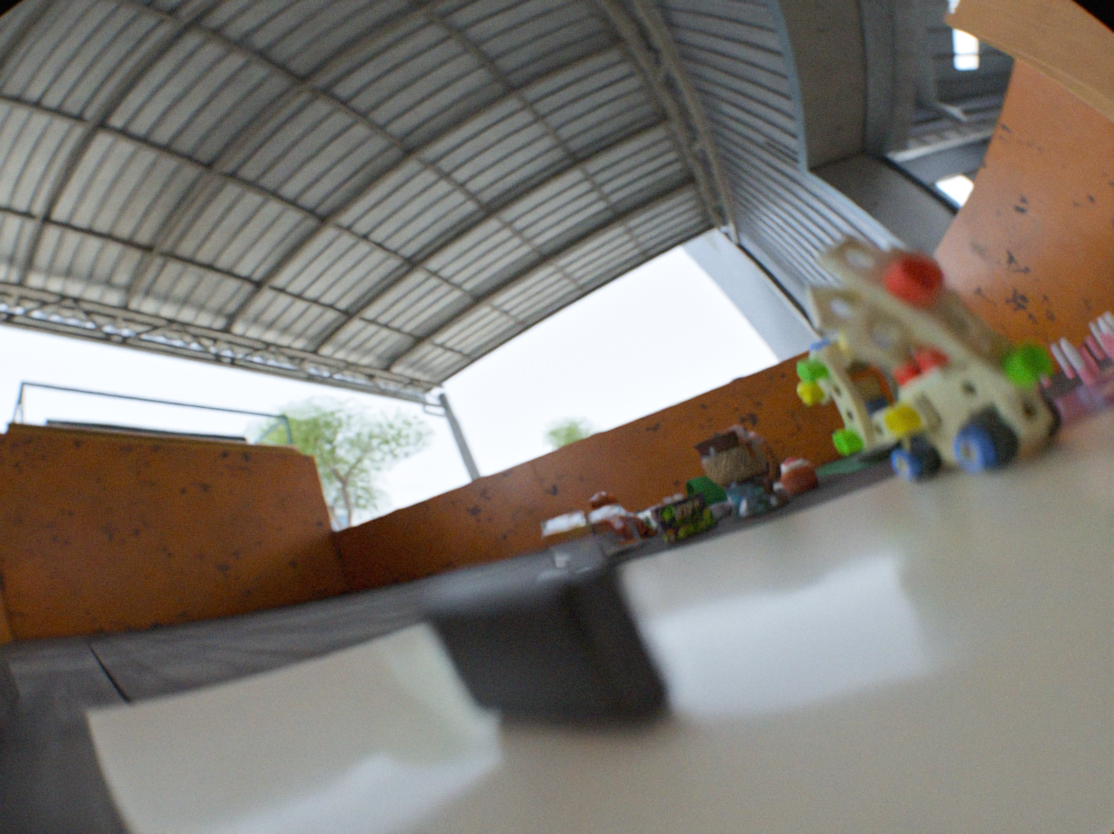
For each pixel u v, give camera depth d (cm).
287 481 248.0
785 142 189.3
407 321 468.9
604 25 158.1
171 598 144.8
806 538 27.5
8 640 56.7
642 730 8.5
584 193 358.1
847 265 17.8
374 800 6.1
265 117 158.6
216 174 182.8
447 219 335.8
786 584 18.3
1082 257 29.7
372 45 137.7
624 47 181.8
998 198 40.4
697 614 18.8
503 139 263.5
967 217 53.4
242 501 212.5
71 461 131.2
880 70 93.6
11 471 99.0
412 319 466.8
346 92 171.2
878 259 17.3
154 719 11.4
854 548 19.5
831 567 18.0
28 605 79.4
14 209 100.8
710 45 136.2
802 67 105.3
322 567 233.3
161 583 144.9
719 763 5.8
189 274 263.3
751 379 152.1
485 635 10.8
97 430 155.7
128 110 98.9
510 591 10.5
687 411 162.4
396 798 6.3
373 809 5.6
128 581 130.6
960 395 21.4
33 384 127.5
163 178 167.8
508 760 8.2
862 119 142.3
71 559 110.6
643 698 8.9
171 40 64.9
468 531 202.8
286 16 87.9
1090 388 22.0
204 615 153.9
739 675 10.2
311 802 5.7
